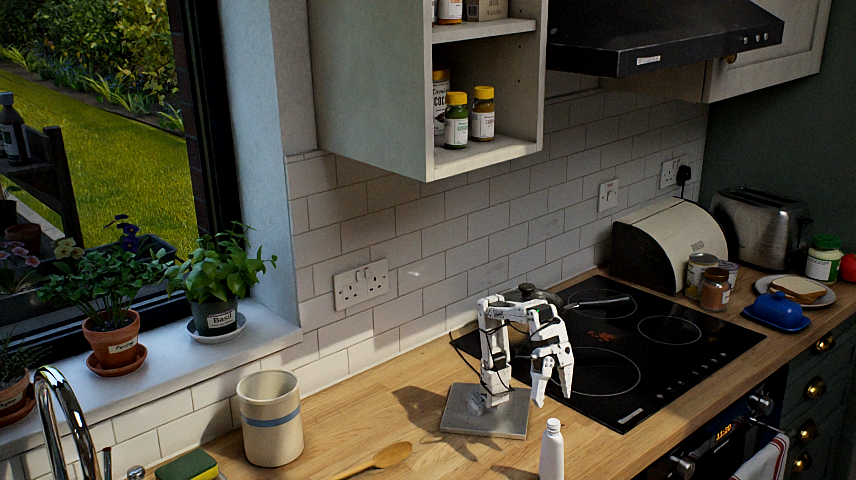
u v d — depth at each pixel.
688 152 2.514
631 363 1.794
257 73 1.495
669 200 2.366
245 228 1.709
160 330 1.630
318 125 1.526
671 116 2.388
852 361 2.353
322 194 1.581
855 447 2.504
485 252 1.972
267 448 1.452
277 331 1.617
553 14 1.466
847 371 2.347
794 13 2.062
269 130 1.518
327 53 1.440
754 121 2.426
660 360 1.805
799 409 2.151
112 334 1.422
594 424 1.585
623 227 2.185
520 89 1.483
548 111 1.990
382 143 1.384
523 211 2.031
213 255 1.451
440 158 1.397
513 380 1.744
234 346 1.561
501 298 1.529
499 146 1.469
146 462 1.475
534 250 2.107
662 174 2.426
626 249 2.198
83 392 1.413
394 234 1.745
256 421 1.432
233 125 1.626
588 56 1.373
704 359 1.807
